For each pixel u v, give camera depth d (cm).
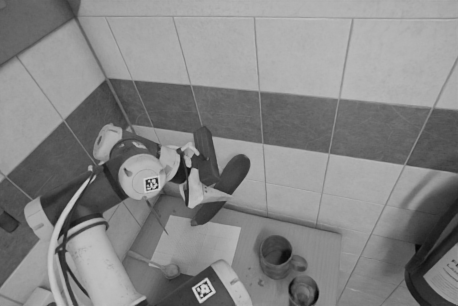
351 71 47.6
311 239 82.2
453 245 52.1
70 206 35.6
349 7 40.8
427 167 57.0
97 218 38.6
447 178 57.4
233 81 57.2
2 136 48.5
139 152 41.4
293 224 86.1
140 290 79.0
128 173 39.4
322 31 44.4
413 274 67.3
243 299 35.0
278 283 75.4
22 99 50.7
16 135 50.7
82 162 65.6
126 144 44.4
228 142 71.4
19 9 48.2
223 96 60.9
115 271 36.2
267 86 55.4
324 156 64.2
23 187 53.3
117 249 82.5
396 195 65.7
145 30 54.9
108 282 35.1
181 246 86.1
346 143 59.3
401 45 42.1
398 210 69.3
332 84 50.5
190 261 82.6
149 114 73.4
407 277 69.9
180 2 48.6
